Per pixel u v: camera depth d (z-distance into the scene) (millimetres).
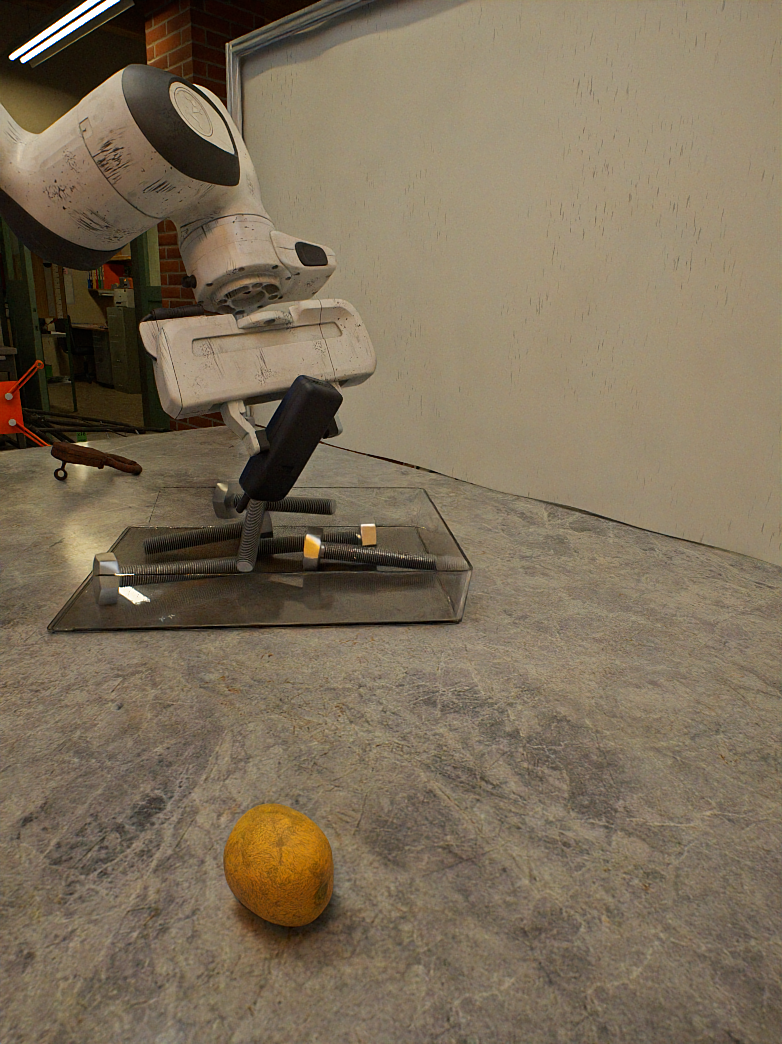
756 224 673
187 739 398
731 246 692
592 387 846
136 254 5583
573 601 609
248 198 561
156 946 270
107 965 261
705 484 760
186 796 353
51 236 509
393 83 972
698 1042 241
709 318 720
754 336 695
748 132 660
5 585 596
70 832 326
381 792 361
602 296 812
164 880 301
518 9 805
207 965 263
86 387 8489
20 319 4774
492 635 540
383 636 532
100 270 8728
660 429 782
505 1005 252
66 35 3905
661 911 294
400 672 480
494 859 320
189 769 373
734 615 592
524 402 908
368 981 259
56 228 505
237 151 531
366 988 257
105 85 463
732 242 690
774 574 690
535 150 824
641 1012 251
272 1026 241
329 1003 250
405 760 388
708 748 408
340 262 1120
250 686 456
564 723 428
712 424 742
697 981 263
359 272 1094
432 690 459
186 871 306
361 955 270
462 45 877
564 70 780
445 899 297
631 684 476
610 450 842
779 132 643
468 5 858
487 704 446
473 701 448
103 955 265
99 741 393
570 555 723
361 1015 246
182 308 547
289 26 1058
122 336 7871
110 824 332
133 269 5674
